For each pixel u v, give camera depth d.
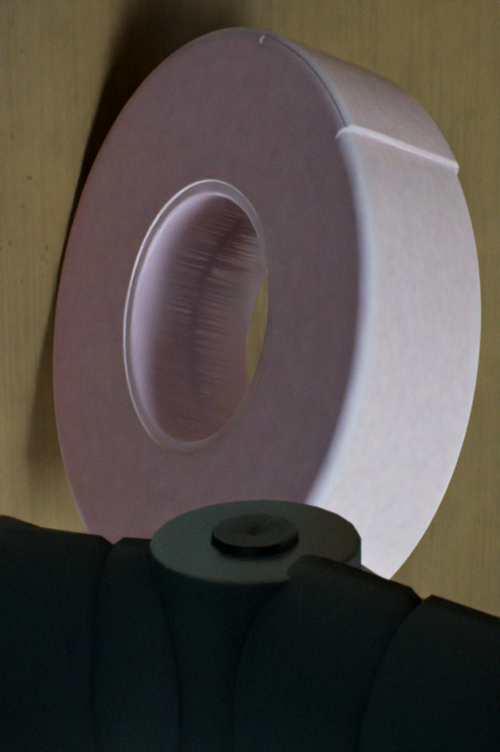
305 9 0.323
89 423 0.290
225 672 0.137
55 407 0.297
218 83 0.277
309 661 0.130
